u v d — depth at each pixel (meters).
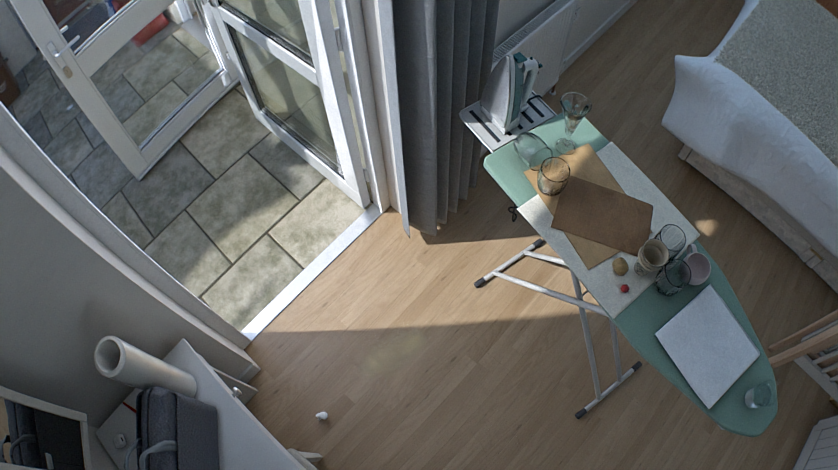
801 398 1.905
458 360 2.089
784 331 2.078
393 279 2.256
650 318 1.242
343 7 1.317
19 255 0.755
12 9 2.736
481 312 2.184
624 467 1.846
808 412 1.865
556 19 2.014
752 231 2.341
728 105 1.959
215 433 1.213
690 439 1.878
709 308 1.237
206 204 2.438
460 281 2.250
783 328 2.086
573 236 1.348
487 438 1.934
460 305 2.199
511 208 2.412
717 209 2.404
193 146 2.608
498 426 1.956
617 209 1.383
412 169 1.852
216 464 1.170
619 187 1.418
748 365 1.153
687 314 1.226
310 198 2.446
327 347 2.115
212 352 1.664
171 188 2.486
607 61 2.870
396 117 1.540
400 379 2.053
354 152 2.014
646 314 1.247
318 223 2.384
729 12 3.202
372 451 1.911
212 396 1.295
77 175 2.546
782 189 1.958
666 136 2.615
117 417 1.243
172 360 1.339
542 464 1.874
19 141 0.726
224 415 1.271
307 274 2.262
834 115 1.894
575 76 2.804
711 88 2.029
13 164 0.712
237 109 2.717
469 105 1.746
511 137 1.538
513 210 2.233
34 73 3.039
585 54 2.892
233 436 1.244
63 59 1.655
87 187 2.504
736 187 2.328
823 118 1.869
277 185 2.482
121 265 1.123
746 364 1.154
